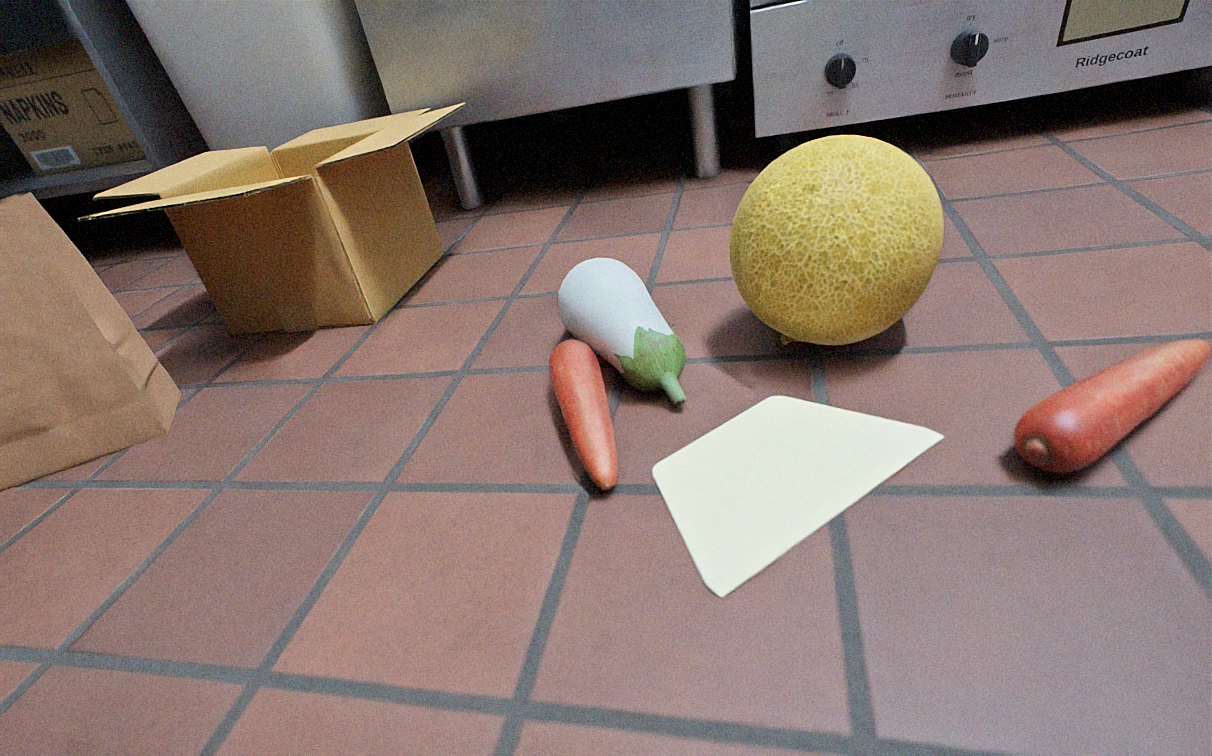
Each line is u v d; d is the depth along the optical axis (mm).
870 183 408
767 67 813
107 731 339
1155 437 364
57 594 439
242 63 951
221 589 411
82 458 584
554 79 838
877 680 280
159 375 637
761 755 264
